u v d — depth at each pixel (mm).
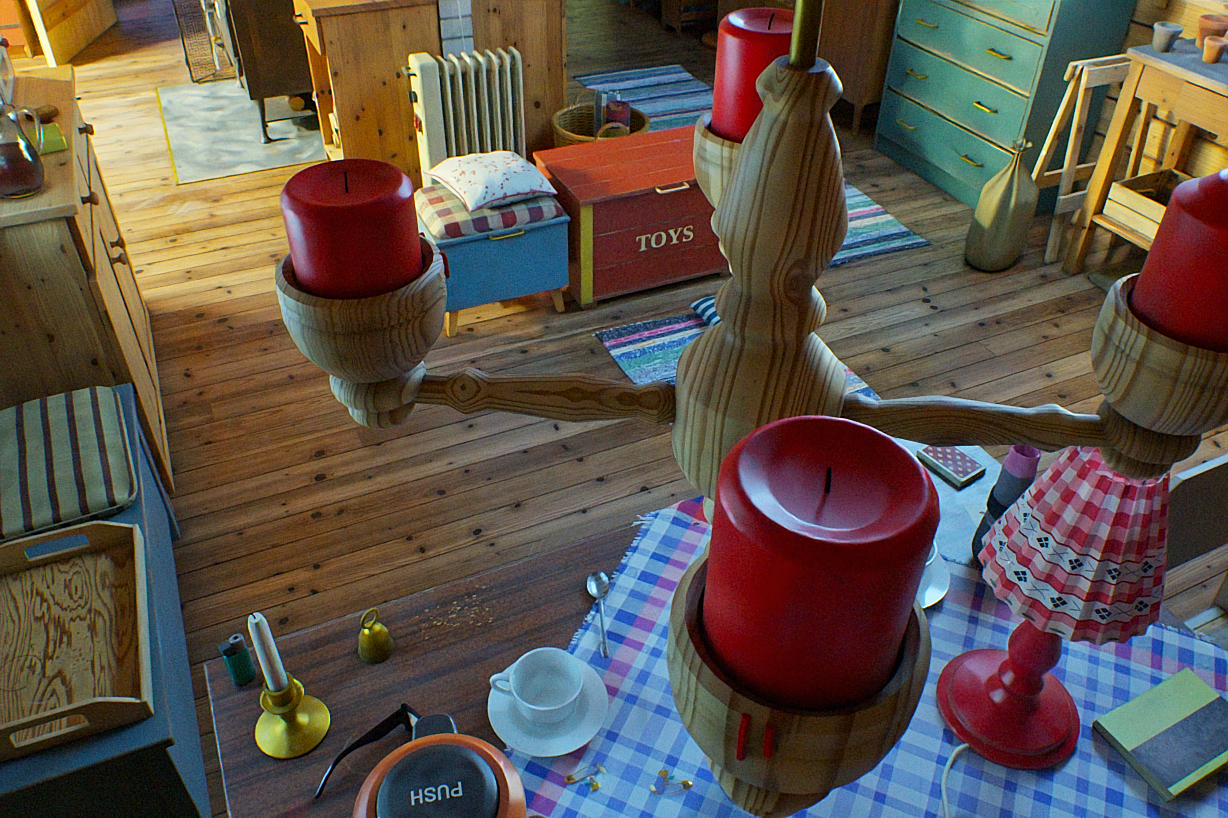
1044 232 3660
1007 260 3381
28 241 1861
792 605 264
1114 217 3202
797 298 466
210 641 2076
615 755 1058
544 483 2496
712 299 3081
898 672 299
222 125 4366
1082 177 3563
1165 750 1048
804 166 418
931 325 3124
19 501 1709
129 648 1503
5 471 1773
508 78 3450
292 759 1047
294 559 2271
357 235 449
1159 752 1046
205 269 3339
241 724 1080
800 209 425
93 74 4911
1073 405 2795
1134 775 1044
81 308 1983
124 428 1898
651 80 4903
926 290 3299
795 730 282
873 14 3974
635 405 525
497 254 2906
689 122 4458
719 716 294
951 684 1113
